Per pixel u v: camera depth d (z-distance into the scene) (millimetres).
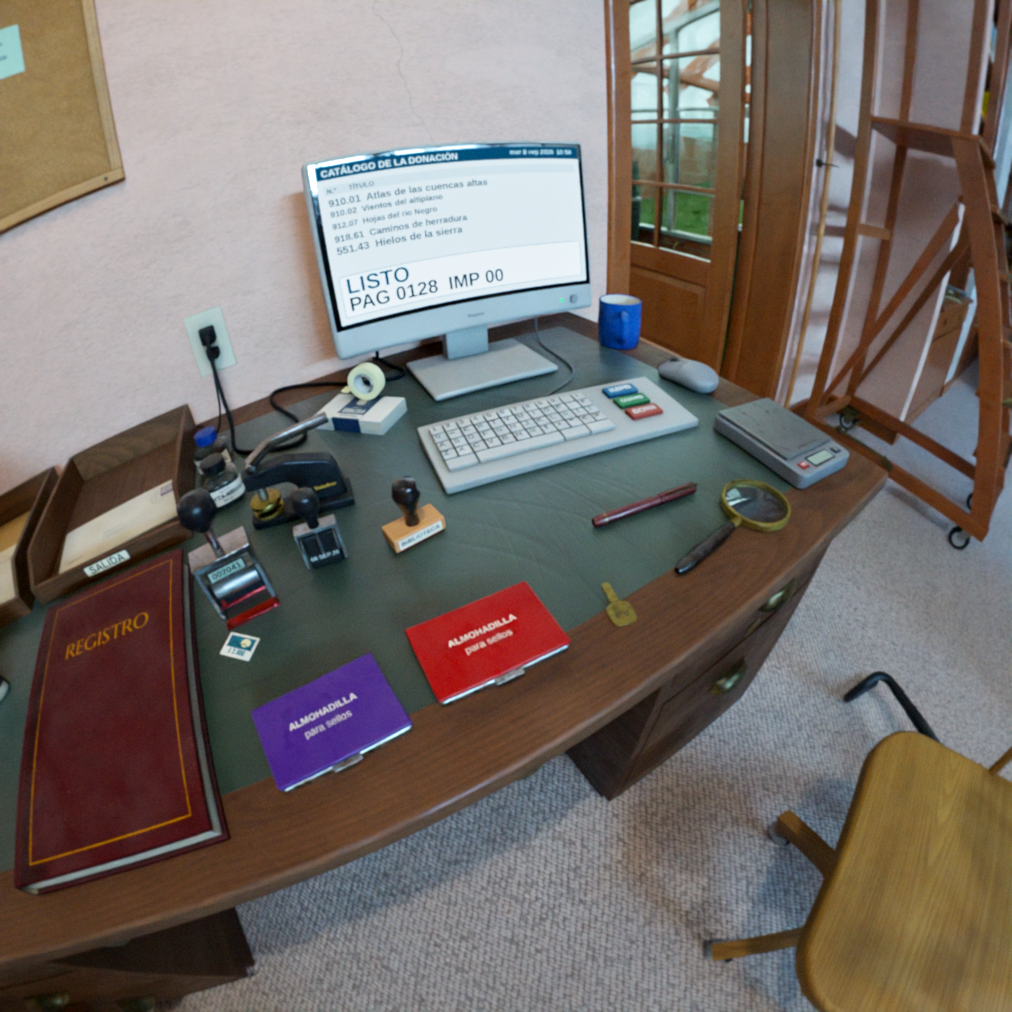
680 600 419
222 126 506
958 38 743
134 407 680
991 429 1089
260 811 278
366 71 563
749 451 588
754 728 1014
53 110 327
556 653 380
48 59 276
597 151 869
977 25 495
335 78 548
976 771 433
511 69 670
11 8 195
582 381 769
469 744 327
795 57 956
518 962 659
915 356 1671
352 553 487
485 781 305
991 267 881
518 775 325
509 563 467
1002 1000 190
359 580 457
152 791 252
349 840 268
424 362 832
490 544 488
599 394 688
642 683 359
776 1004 511
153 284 593
